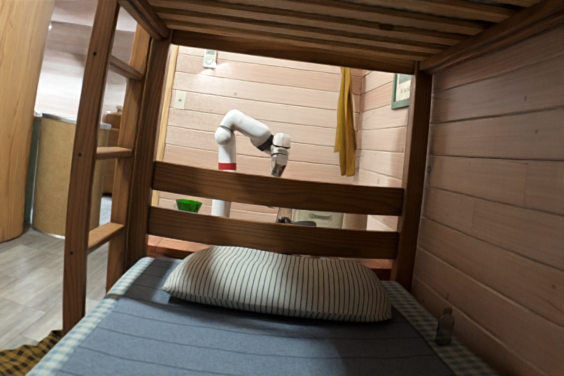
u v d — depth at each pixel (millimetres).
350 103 2907
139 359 703
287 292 1054
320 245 1599
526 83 1111
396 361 832
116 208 1473
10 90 2523
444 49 1523
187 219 1565
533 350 808
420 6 1104
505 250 1058
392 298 1306
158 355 738
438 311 1343
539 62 1070
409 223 1627
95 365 632
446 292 1323
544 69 1035
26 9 2642
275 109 3036
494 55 1313
